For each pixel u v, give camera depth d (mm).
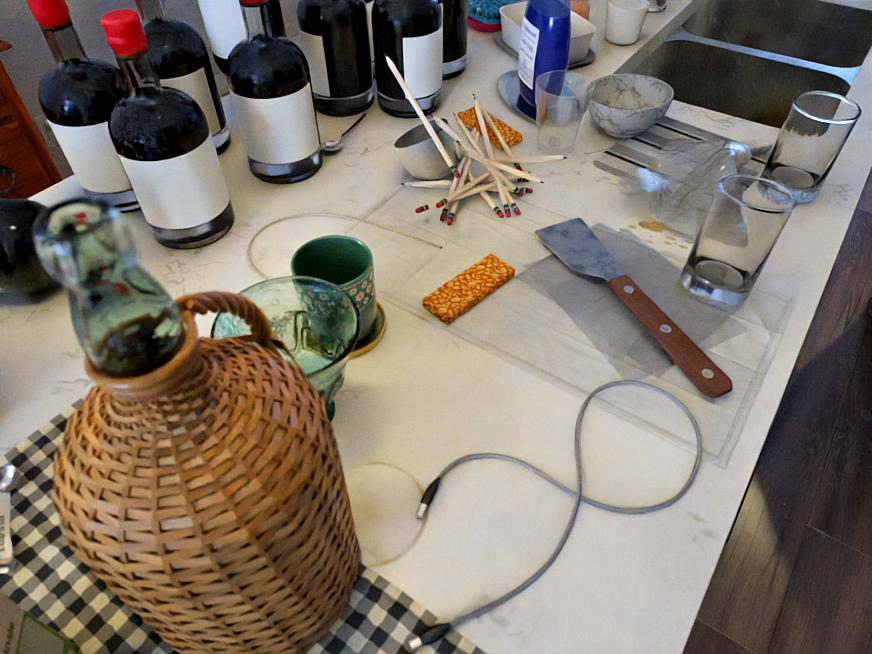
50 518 551
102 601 502
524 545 532
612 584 509
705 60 1342
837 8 1477
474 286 731
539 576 511
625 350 681
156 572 321
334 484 396
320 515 377
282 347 423
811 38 1540
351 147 974
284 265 783
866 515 1526
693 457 589
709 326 704
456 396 641
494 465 585
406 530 542
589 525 544
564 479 574
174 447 318
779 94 1298
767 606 1381
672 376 655
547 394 641
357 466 586
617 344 687
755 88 1317
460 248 802
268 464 335
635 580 511
